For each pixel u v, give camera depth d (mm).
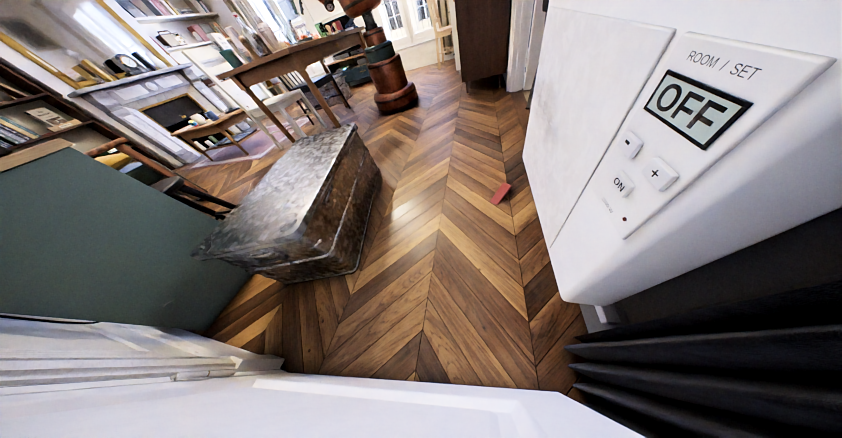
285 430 181
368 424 203
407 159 1298
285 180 765
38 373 284
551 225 413
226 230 616
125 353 435
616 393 308
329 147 894
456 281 652
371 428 193
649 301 297
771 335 125
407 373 516
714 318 182
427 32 3044
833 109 83
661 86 151
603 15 225
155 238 650
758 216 133
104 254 562
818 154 96
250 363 528
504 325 535
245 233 577
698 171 128
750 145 106
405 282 696
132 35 2401
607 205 223
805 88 87
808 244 150
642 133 171
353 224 831
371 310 657
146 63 2415
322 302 723
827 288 114
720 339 152
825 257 142
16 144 1833
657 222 165
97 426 174
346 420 212
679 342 184
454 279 659
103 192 563
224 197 1622
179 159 2705
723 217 139
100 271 556
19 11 1813
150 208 642
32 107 1987
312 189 660
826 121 86
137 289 614
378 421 213
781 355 131
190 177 2271
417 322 595
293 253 619
